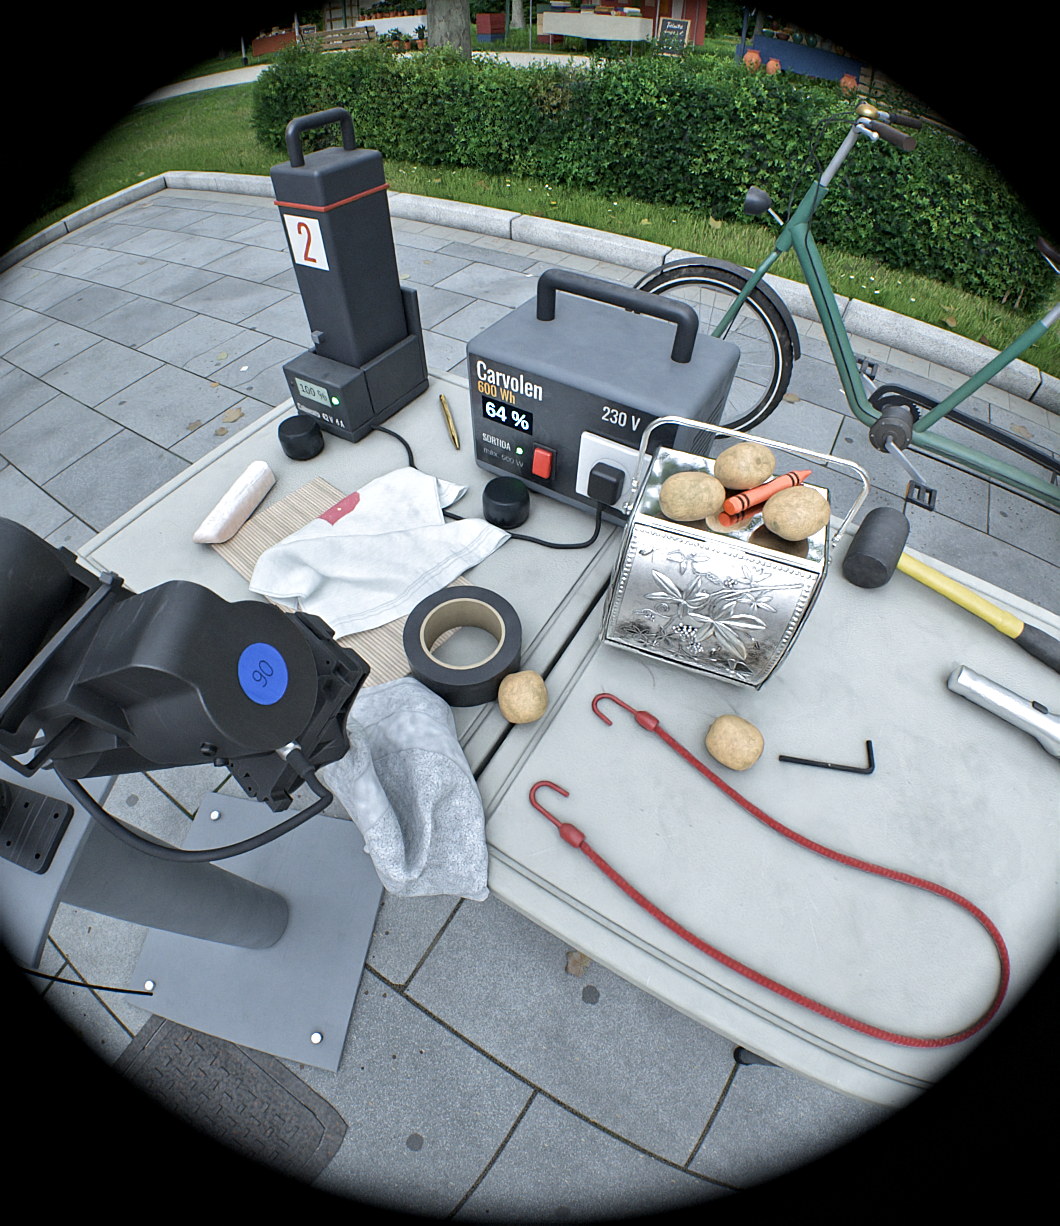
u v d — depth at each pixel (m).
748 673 0.498
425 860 0.398
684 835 0.464
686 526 0.449
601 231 2.994
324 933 1.011
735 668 0.499
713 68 2.860
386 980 0.977
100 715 0.178
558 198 3.421
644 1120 0.838
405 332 0.782
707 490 0.418
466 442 0.788
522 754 0.510
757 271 1.433
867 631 0.596
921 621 0.606
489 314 2.565
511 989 0.973
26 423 2.071
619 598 0.485
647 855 0.454
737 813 0.475
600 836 0.463
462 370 2.251
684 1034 0.925
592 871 0.446
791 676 0.561
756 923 0.420
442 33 4.082
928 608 0.617
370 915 1.036
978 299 2.694
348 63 3.508
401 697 0.491
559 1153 0.805
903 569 0.620
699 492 0.418
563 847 0.458
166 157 4.783
